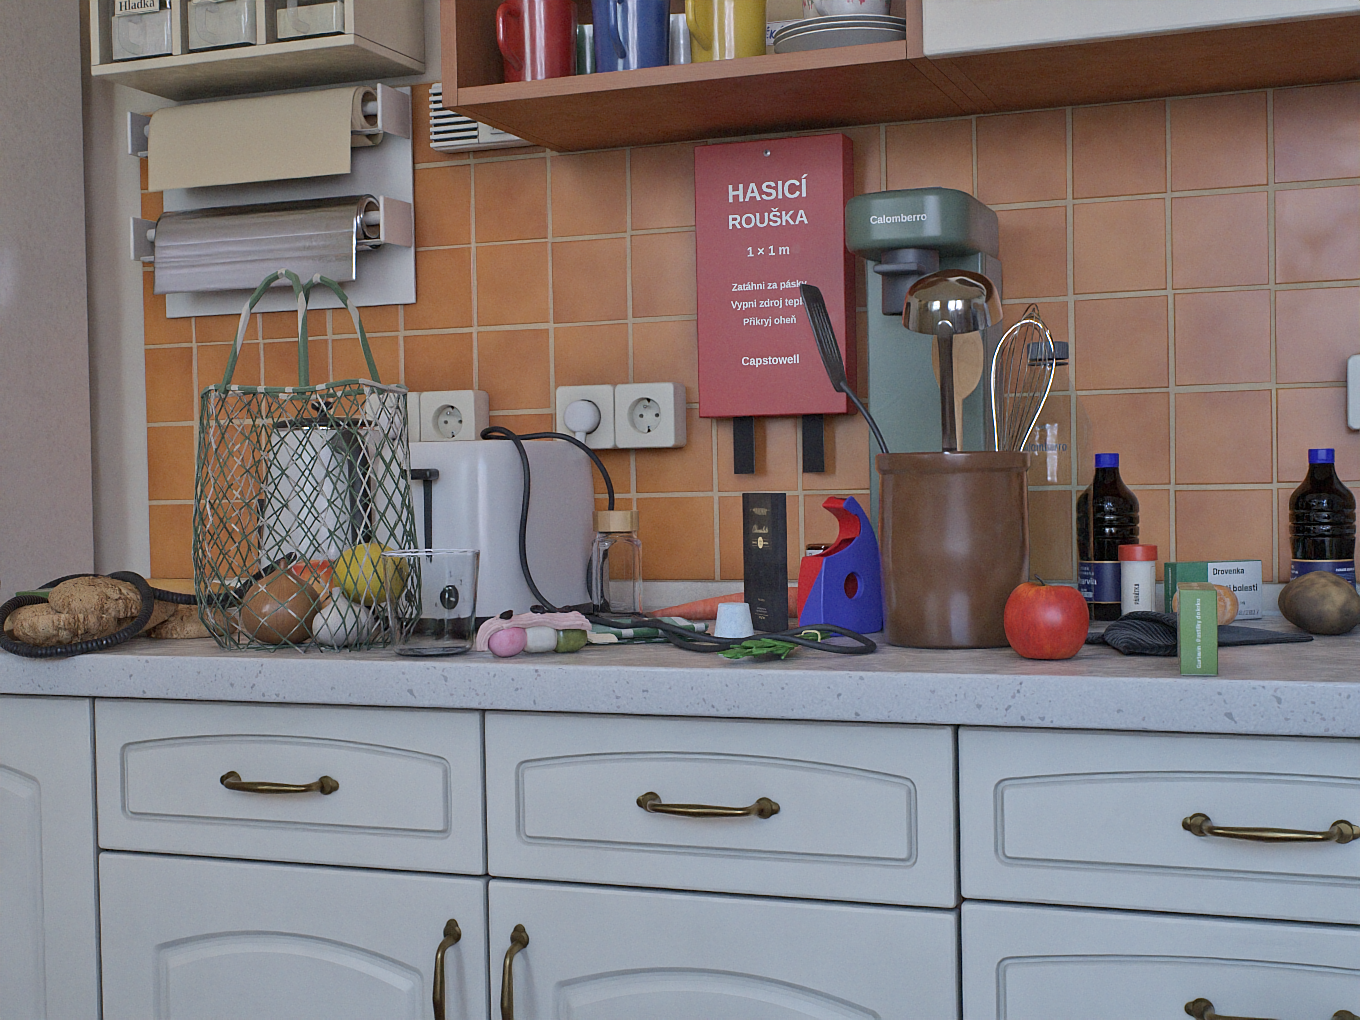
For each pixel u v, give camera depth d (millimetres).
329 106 2089
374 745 1529
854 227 1717
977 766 1338
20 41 2126
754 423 1995
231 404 2244
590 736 1452
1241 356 1807
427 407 2101
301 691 1526
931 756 1350
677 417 1999
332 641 1609
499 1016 1489
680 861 1426
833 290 1911
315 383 2199
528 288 2091
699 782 1419
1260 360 1800
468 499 1744
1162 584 1835
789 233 1926
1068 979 1318
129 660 1590
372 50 2023
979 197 1898
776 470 1988
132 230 2200
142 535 2305
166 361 2277
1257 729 1246
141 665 1585
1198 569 1716
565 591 1854
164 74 2115
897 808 1361
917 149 1920
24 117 2131
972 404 1774
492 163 2104
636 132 1959
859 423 1952
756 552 1717
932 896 1353
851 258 1932
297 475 1926
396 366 2157
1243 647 1473
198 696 1564
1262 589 1797
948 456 1489
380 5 2041
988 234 1786
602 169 2053
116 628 1674
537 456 1806
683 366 2024
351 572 1620
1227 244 1809
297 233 2114
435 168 2131
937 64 1660
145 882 1615
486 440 1757
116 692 1596
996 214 1892
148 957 1616
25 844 1663
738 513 2005
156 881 1610
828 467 1966
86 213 2323
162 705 1603
